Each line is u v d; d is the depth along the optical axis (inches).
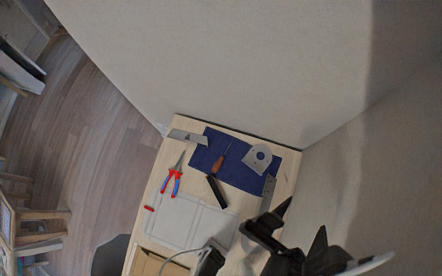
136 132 62.02
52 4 10.17
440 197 4.47
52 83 70.70
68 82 69.87
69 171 58.31
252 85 18.20
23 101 69.33
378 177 10.59
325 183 19.15
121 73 23.81
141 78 23.85
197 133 30.93
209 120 32.11
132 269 24.71
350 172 14.76
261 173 28.86
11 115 67.37
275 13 9.45
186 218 27.30
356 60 10.04
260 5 9.23
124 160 59.42
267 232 8.32
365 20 6.94
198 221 27.18
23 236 29.24
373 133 12.50
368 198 11.04
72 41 78.80
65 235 50.07
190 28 12.87
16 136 63.21
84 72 70.79
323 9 7.78
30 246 33.33
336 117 17.80
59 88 69.31
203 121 33.59
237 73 17.07
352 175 14.28
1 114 60.64
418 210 5.85
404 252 5.62
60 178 57.49
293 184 28.52
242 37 12.43
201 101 25.71
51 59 76.32
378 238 8.33
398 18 5.39
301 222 21.73
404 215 6.85
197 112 30.23
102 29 14.52
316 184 21.43
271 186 28.28
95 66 71.31
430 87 6.15
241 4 9.57
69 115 64.83
